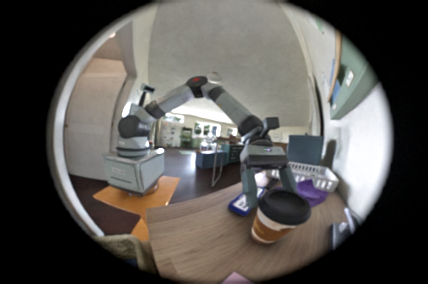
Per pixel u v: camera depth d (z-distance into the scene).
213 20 0.380
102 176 0.667
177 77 1.691
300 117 3.507
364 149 0.085
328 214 0.082
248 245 0.069
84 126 0.513
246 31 0.515
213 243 0.076
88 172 0.530
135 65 0.651
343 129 0.235
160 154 0.431
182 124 5.650
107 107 0.703
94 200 0.304
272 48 0.710
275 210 0.071
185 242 0.070
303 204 0.072
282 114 3.679
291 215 0.057
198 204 0.187
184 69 1.412
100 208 0.276
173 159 2.627
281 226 0.057
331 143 0.408
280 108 3.030
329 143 0.454
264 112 3.878
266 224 0.072
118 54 0.552
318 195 0.163
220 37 0.659
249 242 0.076
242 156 0.188
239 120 0.267
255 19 0.312
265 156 0.158
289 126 6.054
